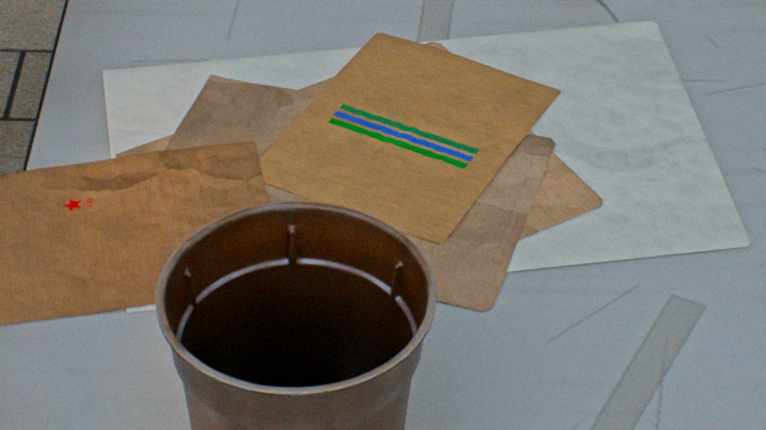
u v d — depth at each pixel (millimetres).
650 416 1441
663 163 1640
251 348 1397
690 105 1694
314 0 1795
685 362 1480
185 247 1321
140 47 1742
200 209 1585
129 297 1516
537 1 1799
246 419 1259
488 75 1714
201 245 1333
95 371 1464
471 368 1472
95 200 1595
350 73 1712
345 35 1758
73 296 1518
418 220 1580
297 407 1244
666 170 1633
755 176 1632
